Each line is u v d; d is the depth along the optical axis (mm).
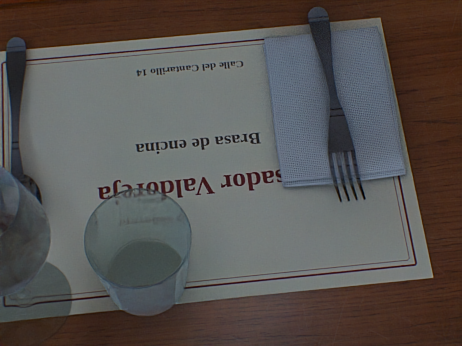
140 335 810
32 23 938
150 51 924
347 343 807
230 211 855
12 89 897
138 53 923
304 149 873
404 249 841
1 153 879
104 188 864
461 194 864
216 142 884
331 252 839
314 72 906
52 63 918
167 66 917
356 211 856
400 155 871
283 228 849
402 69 917
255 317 816
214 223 851
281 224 850
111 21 939
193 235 846
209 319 815
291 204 858
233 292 824
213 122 892
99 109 898
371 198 861
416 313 818
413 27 937
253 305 821
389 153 872
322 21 929
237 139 885
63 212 855
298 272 832
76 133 887
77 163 875
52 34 933
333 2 949
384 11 945
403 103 902
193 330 811
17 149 864
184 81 910
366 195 862
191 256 838
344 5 947
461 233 848
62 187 865
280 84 900
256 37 931
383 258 837
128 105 900
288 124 883
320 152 872
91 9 945
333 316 817
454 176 871
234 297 822
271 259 837
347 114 888
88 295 823
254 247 841
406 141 886
